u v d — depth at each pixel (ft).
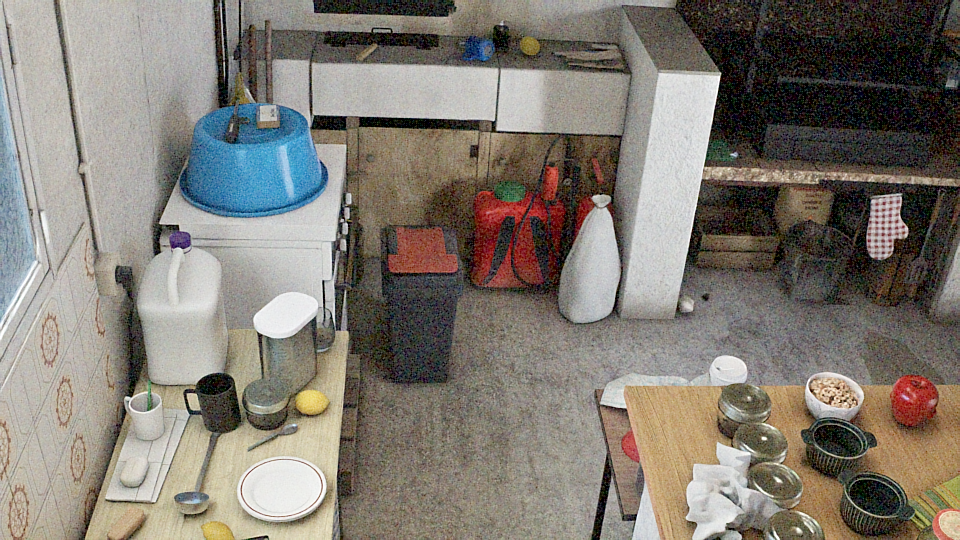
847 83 12.126
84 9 6.531
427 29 13.447
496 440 11.198
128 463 6.870
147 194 8.484
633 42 12.712
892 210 12.590
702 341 13.038
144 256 8.433
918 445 6.653
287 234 8.691
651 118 11.758
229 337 8.390
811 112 13.024
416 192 13.565
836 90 13.822
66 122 6.292
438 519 10.139
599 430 11.450
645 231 12.610
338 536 7.846
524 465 10.890
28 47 5.551
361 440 11.045
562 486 10.655
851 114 13.093
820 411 6.669
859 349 13.110
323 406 7.601
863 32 13.624
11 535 5.322
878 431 6.757
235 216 8.683
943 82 12.418
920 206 14.167
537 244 13.122
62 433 6.231
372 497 10.331
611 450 7.687
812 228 14.217
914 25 13.594
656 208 12.434
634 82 12.644
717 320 13.466
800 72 12.302
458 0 13.250
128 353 7.960
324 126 14.143
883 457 6.532
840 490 6.247
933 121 13.775
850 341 13.252
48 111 5.948
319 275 8.946
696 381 8.088
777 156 12.521
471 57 12.660
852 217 14.510
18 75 5.363
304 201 8.903
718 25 13.462
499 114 12.961
